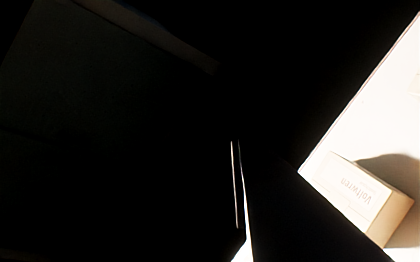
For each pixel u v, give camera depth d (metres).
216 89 1.954
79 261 2.150
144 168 2.066
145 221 2.030
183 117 2.016
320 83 1.554
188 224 1.817
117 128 1.853
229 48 1.977
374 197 0.424
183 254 1.785
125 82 1.764
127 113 1.837
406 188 0.448
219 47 2.031
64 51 1.606
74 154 1.828
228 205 1.690
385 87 0.498
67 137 1.777
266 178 0.095
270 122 1.665
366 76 1.433
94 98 1.743
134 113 1.851
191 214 1.823
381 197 0.420
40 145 1.746
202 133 1.931
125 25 1.672
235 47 1.949
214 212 1.732
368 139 0.493
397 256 0.435
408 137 0.462
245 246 0.570
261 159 0.107
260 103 1.733
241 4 2.011
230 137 1.796
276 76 1.716
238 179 0.099
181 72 1.849
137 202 2.120
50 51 1.586
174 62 1.812
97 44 1.643
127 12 1.651
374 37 1.458
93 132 1.815
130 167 1.988
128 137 1.897
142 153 1.969
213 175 1.800
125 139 1.896
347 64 1.499
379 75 0.508
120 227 2.157
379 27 1.456
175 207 1.909
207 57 1.889
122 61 1.716
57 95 1.675
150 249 1.943
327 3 1.646
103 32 1.630
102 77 1.714
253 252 0.068
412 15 1.387
